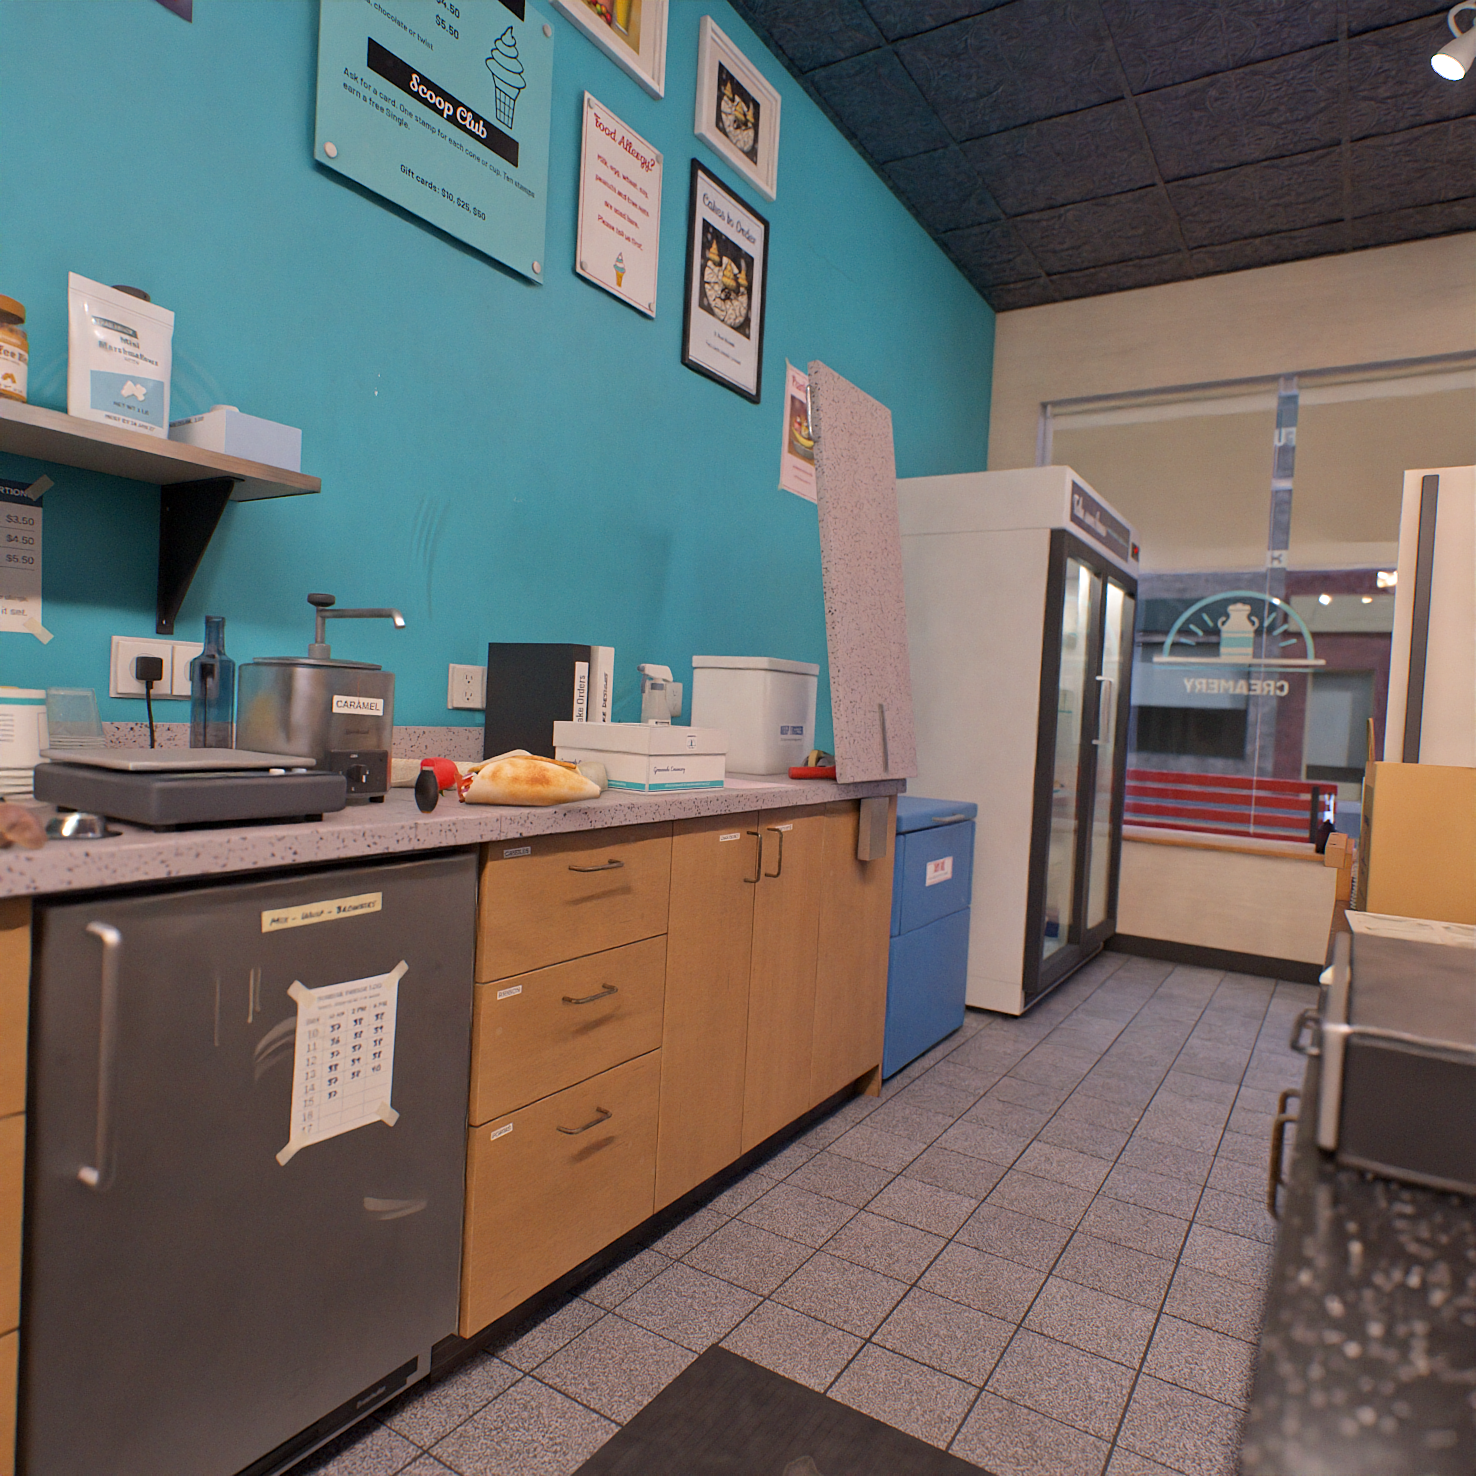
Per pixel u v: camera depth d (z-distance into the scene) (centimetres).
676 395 284.3
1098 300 482.6
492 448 226.8
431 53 203.2
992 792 362.2
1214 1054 333.8
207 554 172.9
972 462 493.1
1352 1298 54.2
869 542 261.1
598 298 254.0
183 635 170.2
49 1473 102.5
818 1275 190.8
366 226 195.7
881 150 368.9
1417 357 414.8
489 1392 154.2
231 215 172.9
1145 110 337.3
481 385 222.9
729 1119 212.3
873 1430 149.9
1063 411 495.9
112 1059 100.8
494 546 229.1
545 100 230.9
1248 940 447.0
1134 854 473.0
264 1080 120.4
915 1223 212.3
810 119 339.1
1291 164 364.6
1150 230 418.0
